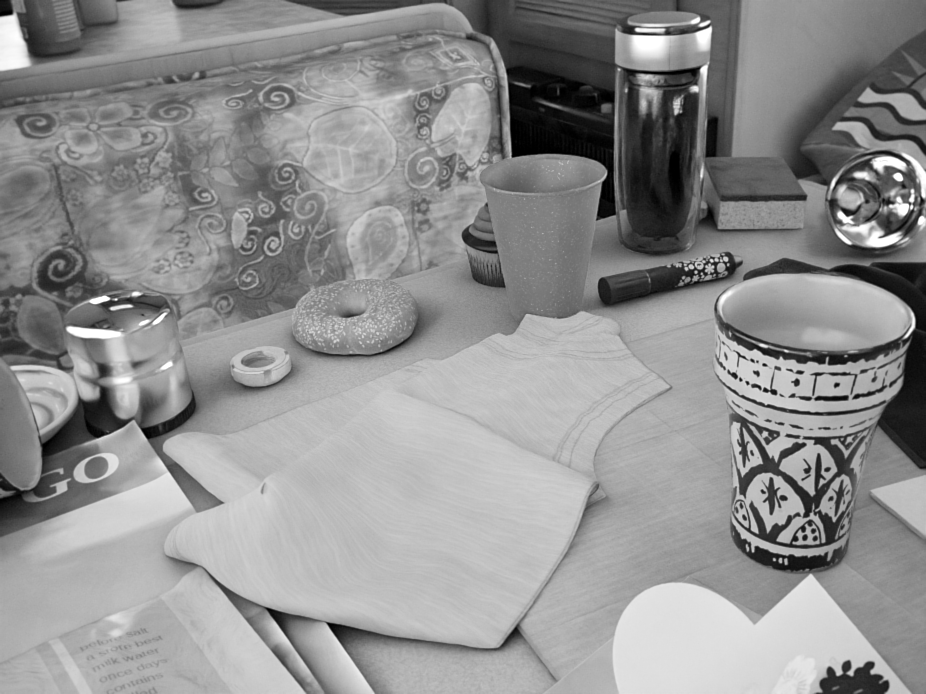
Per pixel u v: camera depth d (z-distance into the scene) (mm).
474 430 550
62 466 568
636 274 734
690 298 738
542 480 515
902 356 410
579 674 414
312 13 1299
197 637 431
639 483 531
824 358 395
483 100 1219
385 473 533
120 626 434
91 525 520
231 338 724
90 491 546
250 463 556
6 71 1039
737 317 459
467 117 1210
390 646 442
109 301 597
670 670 362
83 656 411
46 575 486
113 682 398
